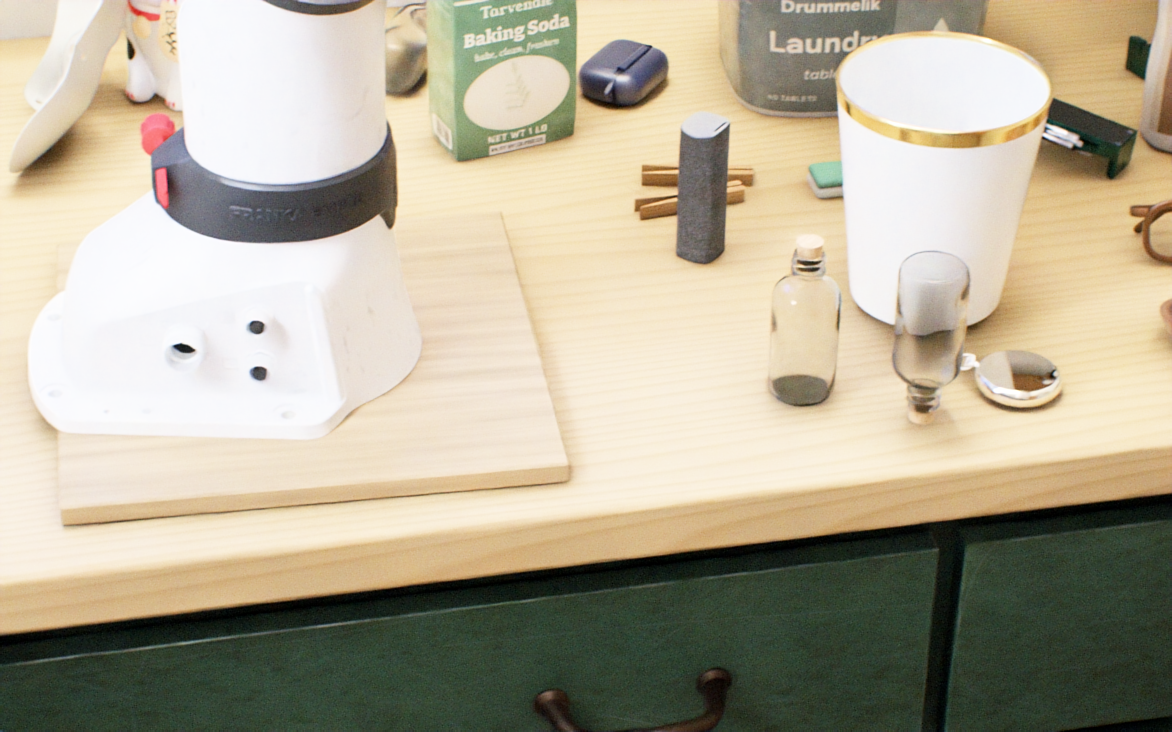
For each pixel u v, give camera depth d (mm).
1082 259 1729
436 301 1655
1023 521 1615
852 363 1629
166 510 1493
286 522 1495
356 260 1530
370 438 1537
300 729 1568
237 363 1539
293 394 1550
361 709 1569
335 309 1523
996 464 1551
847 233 1656
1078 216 1773
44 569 1459
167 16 1813
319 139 1480
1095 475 1569
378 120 1511
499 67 1795
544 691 1589
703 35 1978
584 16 2001
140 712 1537
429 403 1566
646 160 1827
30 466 1535
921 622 1621
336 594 1505
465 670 1569
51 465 1536
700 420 1579
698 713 1624
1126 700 1692
